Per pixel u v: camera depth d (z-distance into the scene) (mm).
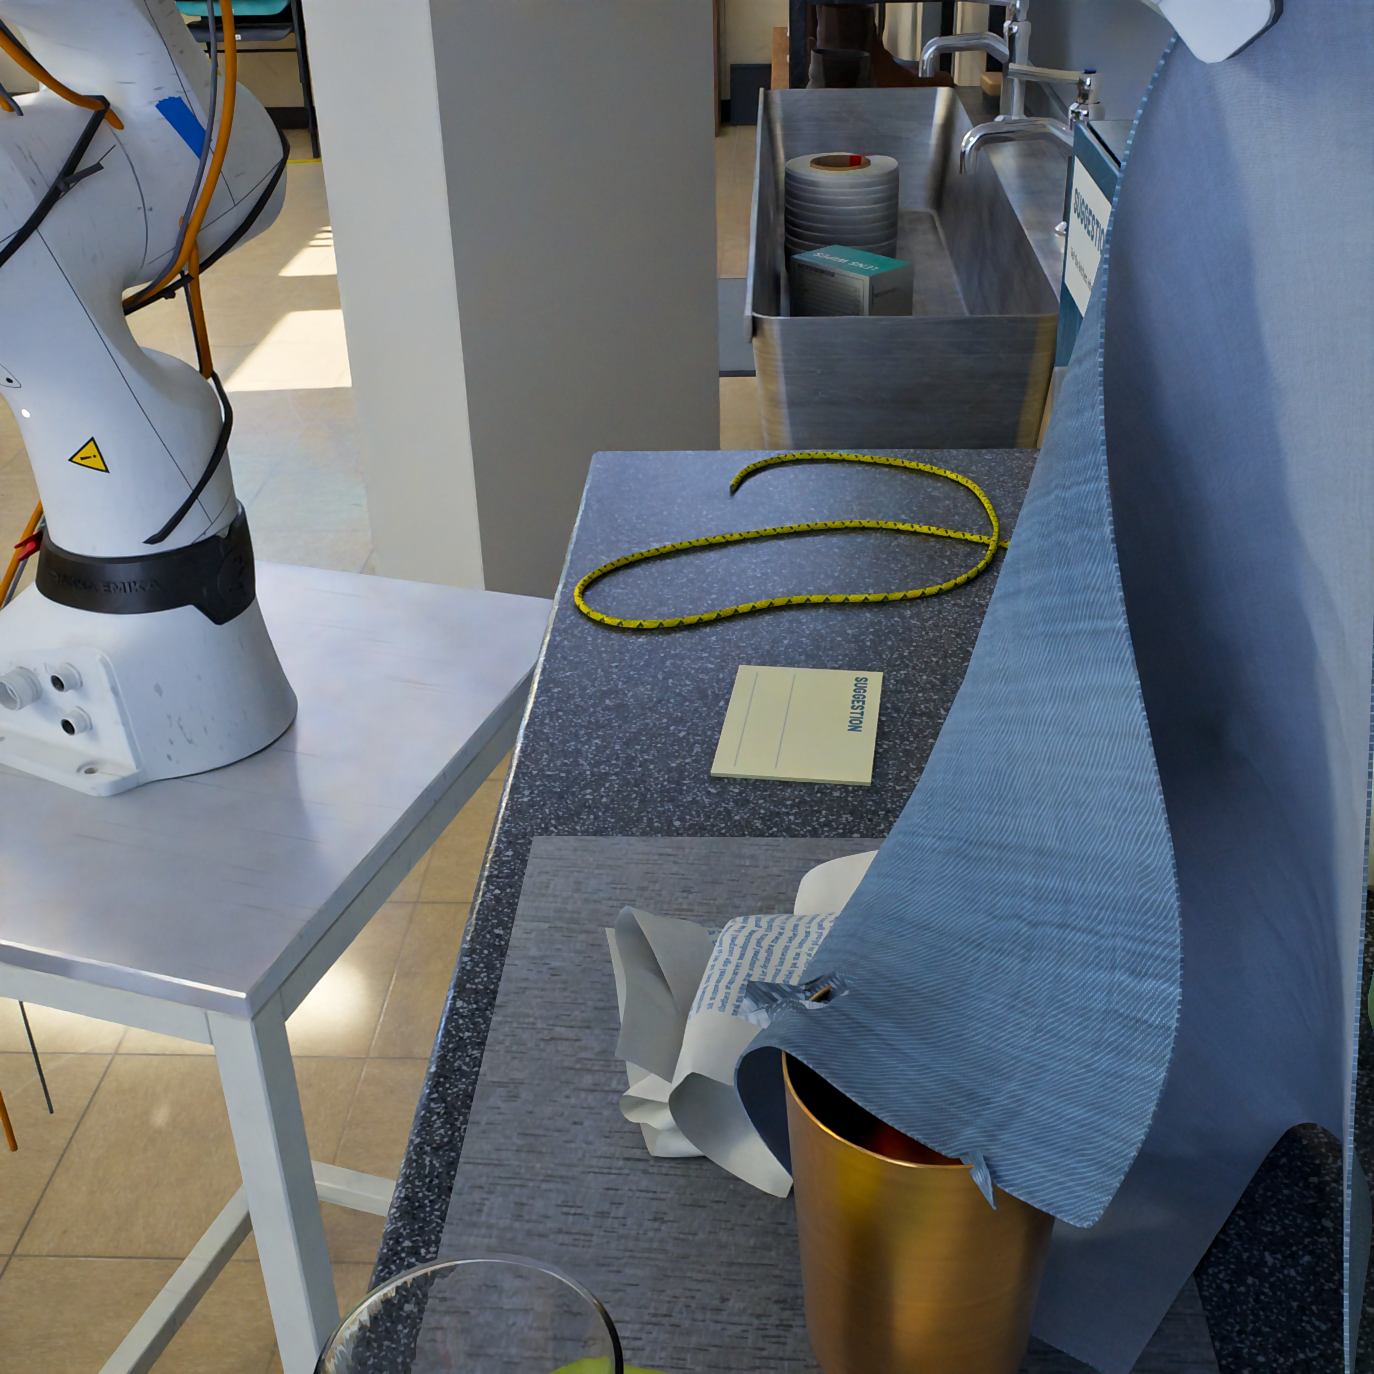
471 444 2620
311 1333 956
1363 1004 627
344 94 2500
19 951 877
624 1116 581
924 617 913
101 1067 1938
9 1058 1955
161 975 850
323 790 999
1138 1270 516
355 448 3655
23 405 916
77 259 862
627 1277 520
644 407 2895
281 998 871
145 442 933
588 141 2604
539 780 778
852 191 2256
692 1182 554
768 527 1023
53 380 894
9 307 850
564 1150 568
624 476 1101
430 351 2598
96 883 921
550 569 2846
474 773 1063
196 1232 1717
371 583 1248
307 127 6839
